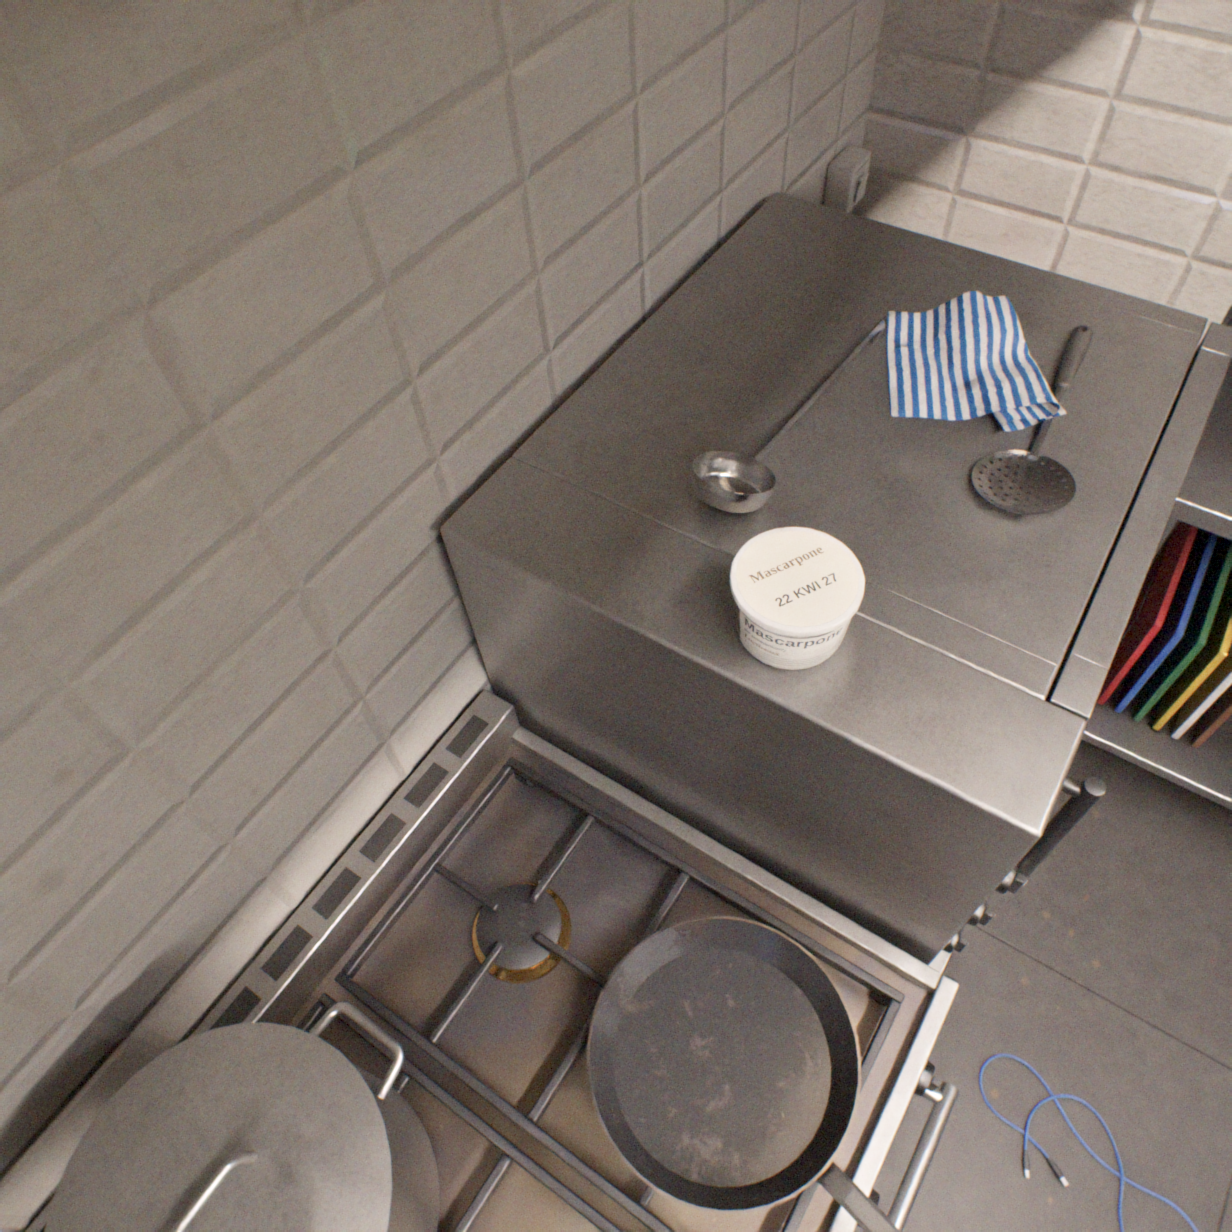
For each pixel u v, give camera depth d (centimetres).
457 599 106.5
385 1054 95.8
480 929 104.8
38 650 61.9
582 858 111.9
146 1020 90.1
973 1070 171.6
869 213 163.9
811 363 106.4
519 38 75.4
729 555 89.9
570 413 103.4
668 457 98.3
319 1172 71.3
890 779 78.0
